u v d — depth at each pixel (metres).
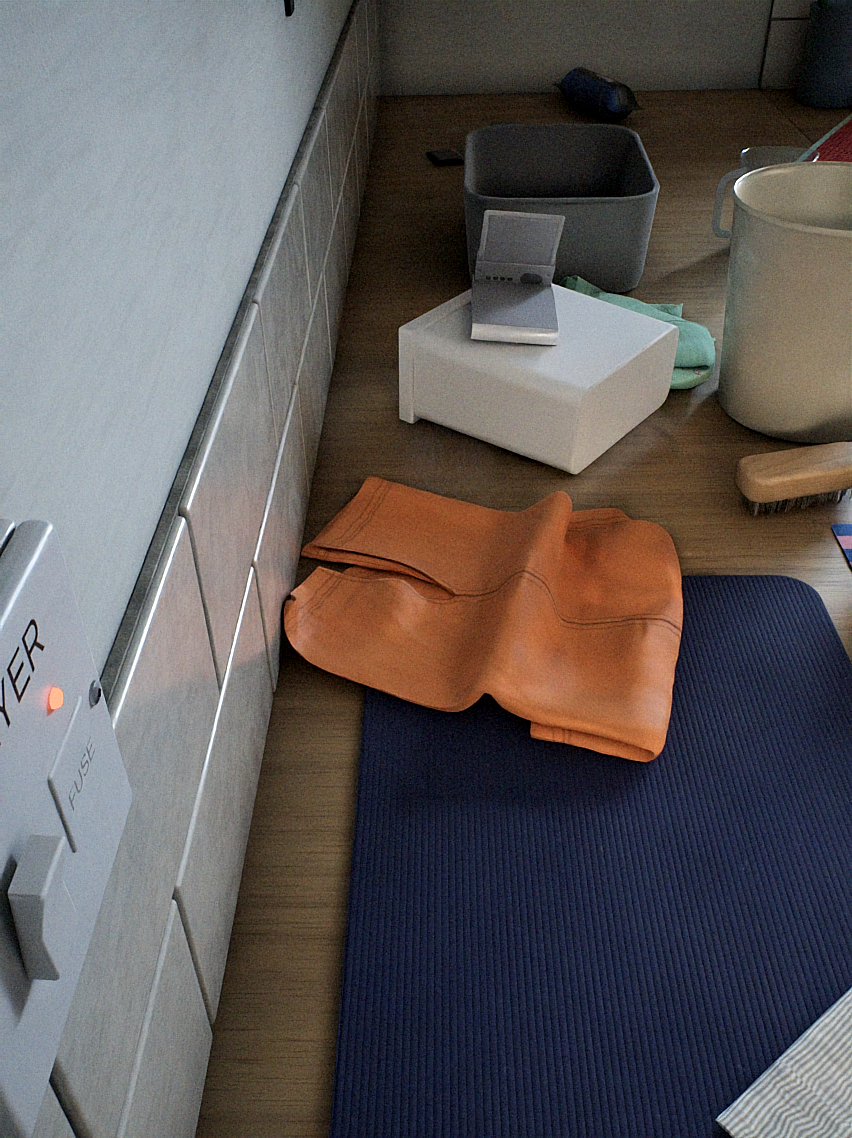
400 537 0.714
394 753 0.557
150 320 0.382
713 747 0.556
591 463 0.793
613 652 0.597
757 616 0.640
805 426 0.796
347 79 1.086
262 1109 0.415
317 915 0.485
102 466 0.328
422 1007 0.443
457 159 1.394
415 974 0.455
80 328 0.309
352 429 0.842
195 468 0.423
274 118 0.668
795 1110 0.402
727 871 0.493
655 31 1.642
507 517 0.715
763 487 0.710
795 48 1.646
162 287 0.399
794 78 1.672
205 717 0.425
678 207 1.244
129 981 0.321
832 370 0.761
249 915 0.486
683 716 0.574
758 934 0.467
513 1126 0.403
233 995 0.454
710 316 0.998
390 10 1.630
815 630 0.628
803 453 0.733
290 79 0.740
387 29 1.647
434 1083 0.417
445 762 0.551
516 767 0.548
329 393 0.892
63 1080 0.267
